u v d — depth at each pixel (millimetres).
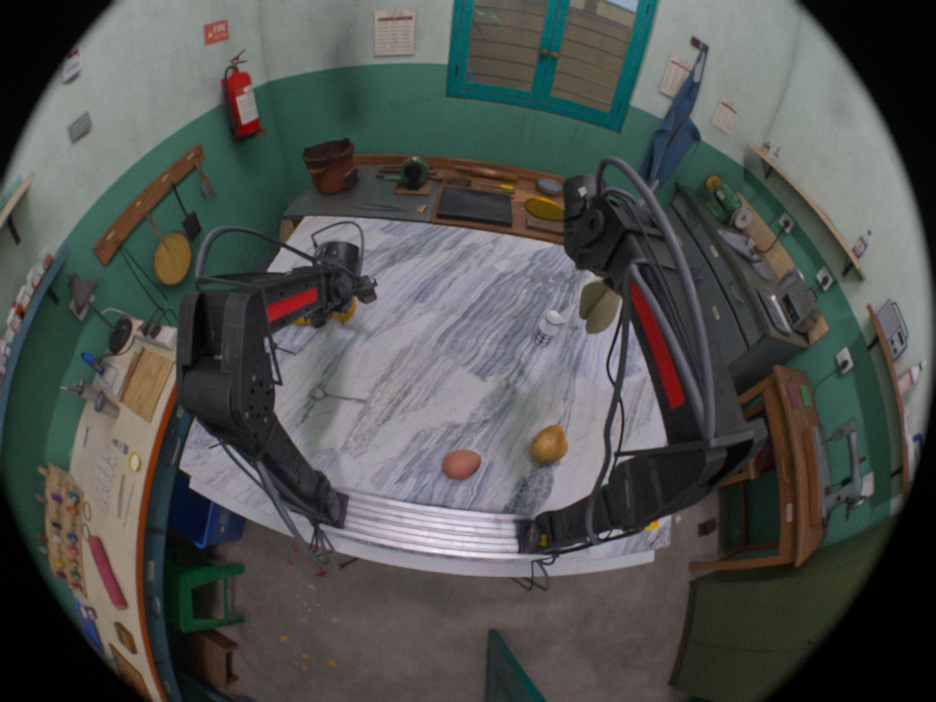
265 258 1692
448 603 908
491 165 1572
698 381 141
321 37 913
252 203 1415
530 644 788
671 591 867
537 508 527
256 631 661
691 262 1347
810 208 663
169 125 610
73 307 378
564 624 841
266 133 1309
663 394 185
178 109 612
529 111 1280
